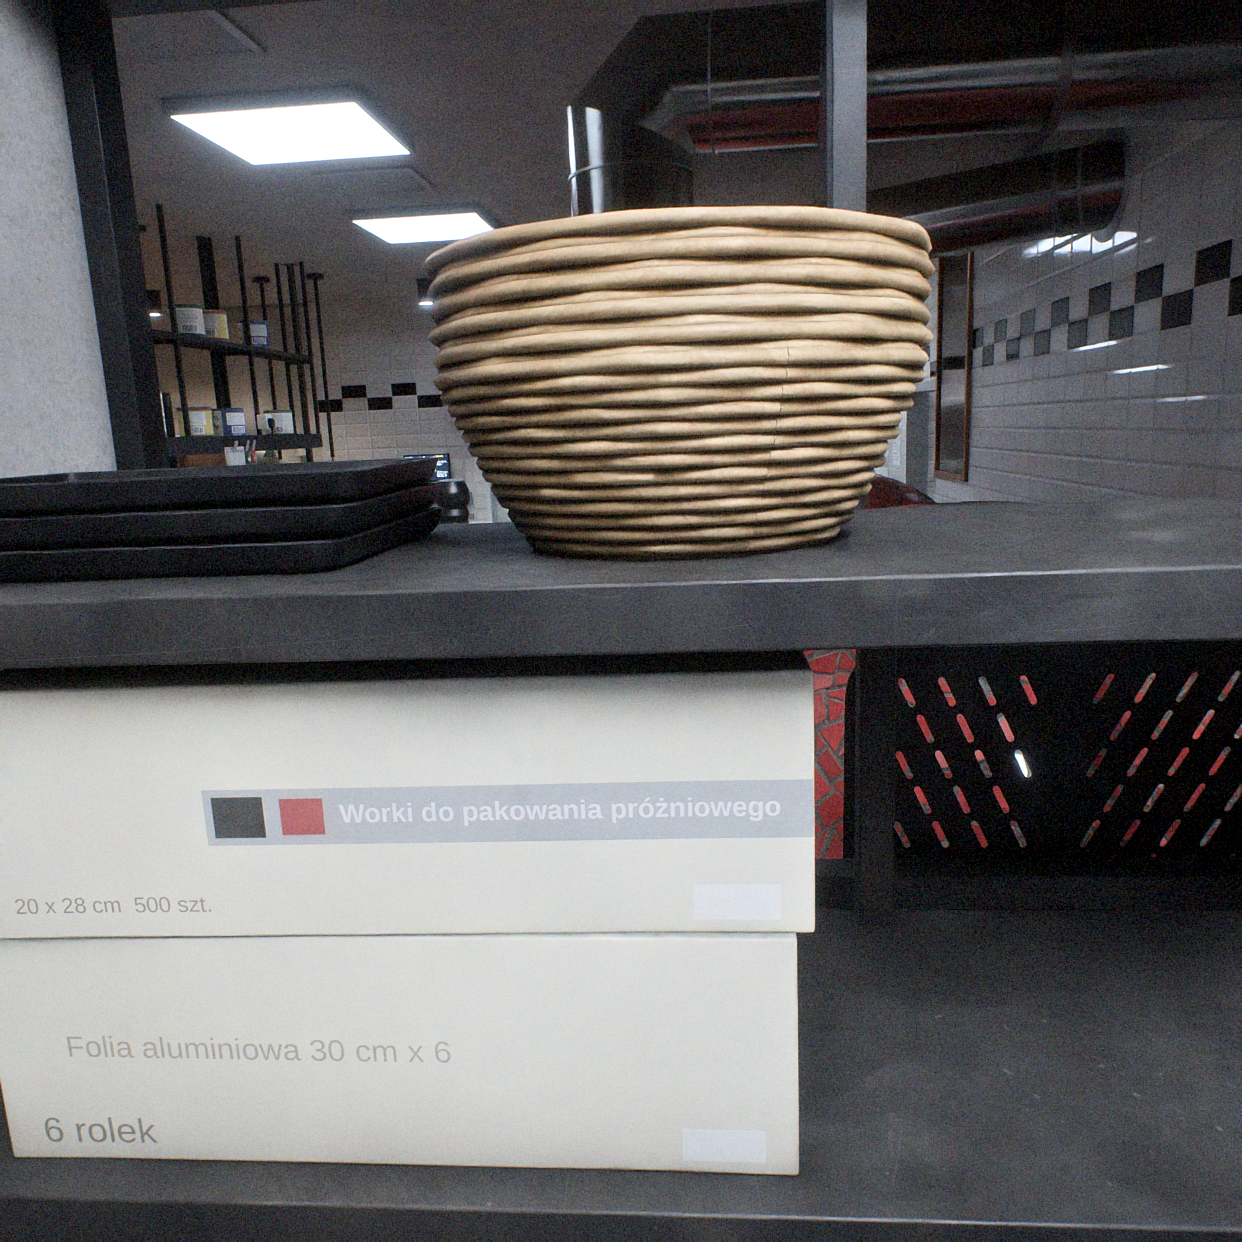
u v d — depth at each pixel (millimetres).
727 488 439
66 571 478
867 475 482
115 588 452
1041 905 849
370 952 475
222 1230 483
